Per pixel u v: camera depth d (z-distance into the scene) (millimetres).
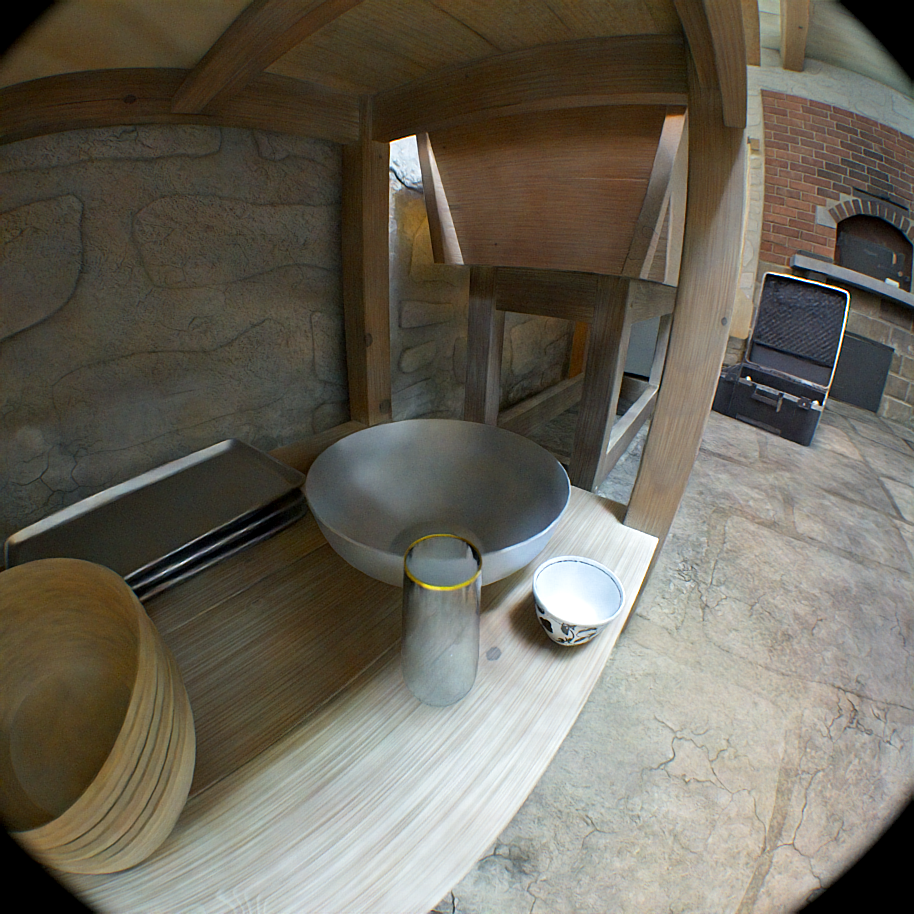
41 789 88
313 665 296
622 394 1483
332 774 210
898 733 210
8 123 143
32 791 81
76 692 172
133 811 93
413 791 204
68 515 370
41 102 166
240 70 240
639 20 235
